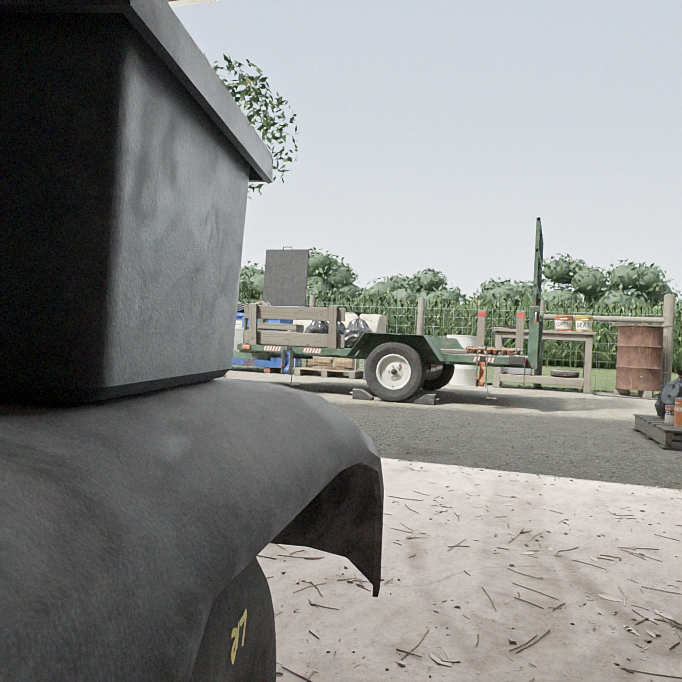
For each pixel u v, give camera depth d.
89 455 0.218
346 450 0.517
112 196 0.274
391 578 1.580
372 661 1.166
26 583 0.145
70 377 0.269
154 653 0.198
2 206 0.267
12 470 0.180
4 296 0.268
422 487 2.596
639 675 1.160
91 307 0.271
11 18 0.264
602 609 1.450
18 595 0.140
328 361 10.043
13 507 0.163
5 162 0.266
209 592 0.237
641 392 8.554
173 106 0.330
